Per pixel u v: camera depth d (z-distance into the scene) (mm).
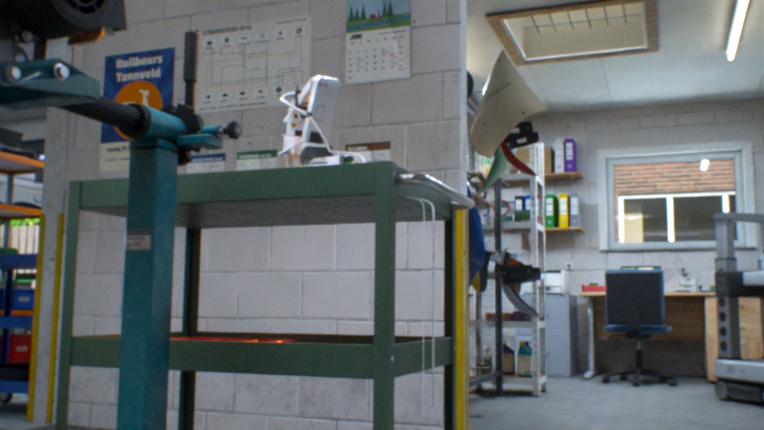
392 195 1359
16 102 1069
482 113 3896
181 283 3445
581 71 5949
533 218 5272
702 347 6590
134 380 1215
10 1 897
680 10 4716
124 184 1564
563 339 6308
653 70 5906
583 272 7013
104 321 3572
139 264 1237
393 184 1365
